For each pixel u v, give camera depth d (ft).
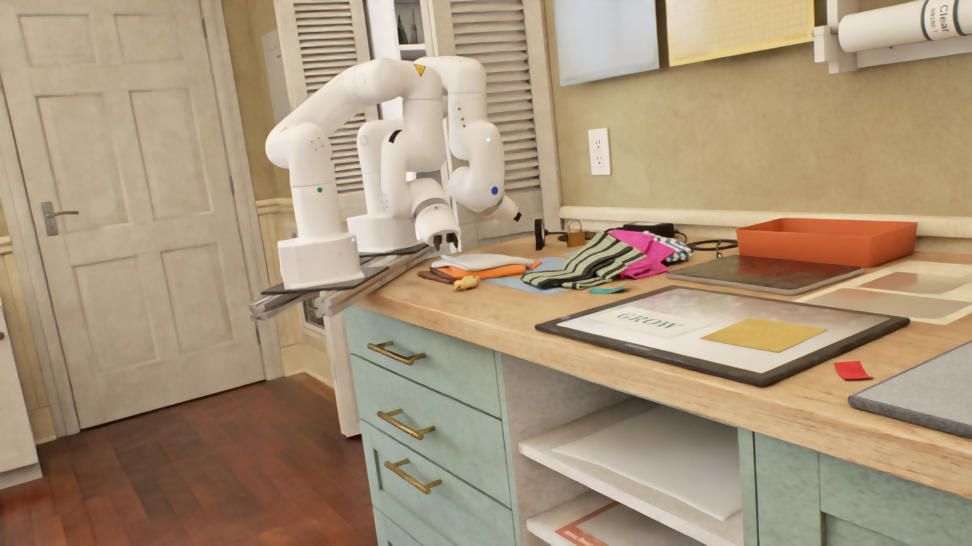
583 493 4.036
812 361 2.461
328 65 9.327
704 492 3.047
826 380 2.340
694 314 3.159
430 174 11.306
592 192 6.254
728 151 5.041
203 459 9.965
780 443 2.364
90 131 11.320
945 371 2.208
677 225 5.481
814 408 2.140
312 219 4.340
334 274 4.347
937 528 1.992
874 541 2.184
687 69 5.191
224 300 12.680
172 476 9.528
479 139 4.838
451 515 4.527
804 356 2.497
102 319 11.653
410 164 4.735
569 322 3.256
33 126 10.899
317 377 12.902
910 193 4.100
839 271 3.629
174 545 7.780
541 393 3.812
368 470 5.484
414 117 4.722
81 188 11.325
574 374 3.027
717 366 2.496
